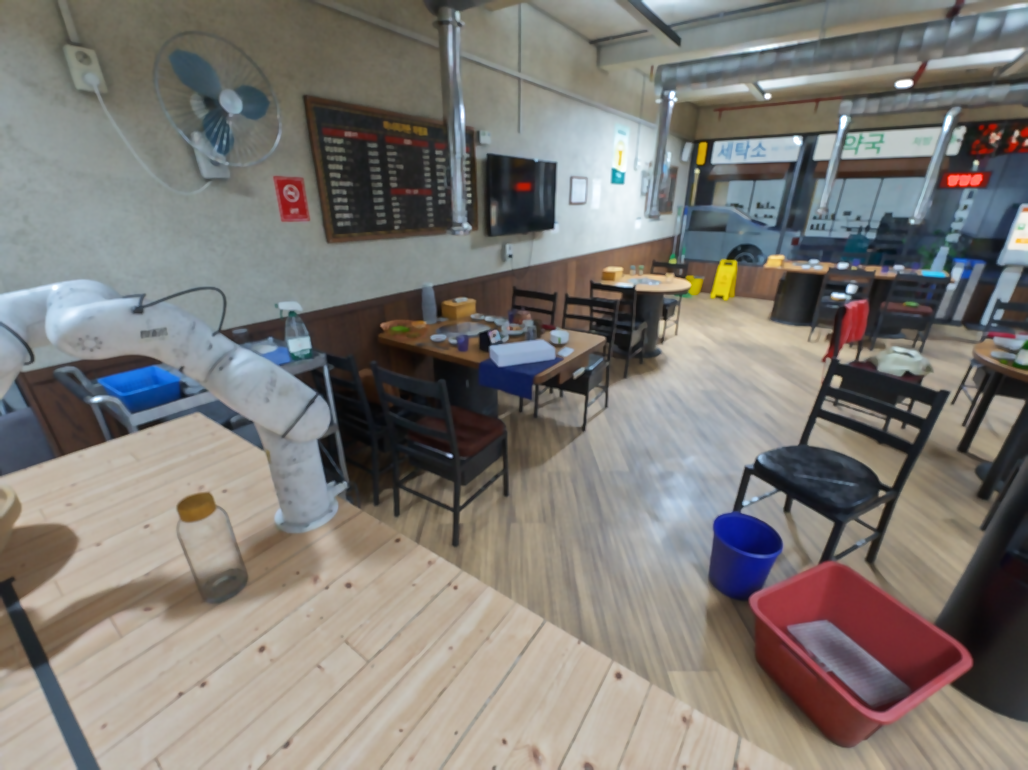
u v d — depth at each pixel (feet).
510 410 10.998
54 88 4.669
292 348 5.970
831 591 5.385
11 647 2.188
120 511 3.136
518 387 6.955
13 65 4.414
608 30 11.923
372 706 1.936
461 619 2.337
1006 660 4.353
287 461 2.766
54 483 3.442
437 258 9.791
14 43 4.388
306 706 1.936
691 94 17.250
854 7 9.894
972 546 6.719
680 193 22.840
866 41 9.552
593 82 13.410
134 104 5.202
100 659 2.131
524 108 11.040
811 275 17.529
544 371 6.953
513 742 1.809
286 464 2.772
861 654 5.021
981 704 4.603
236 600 2.445
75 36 4.675
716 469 8.618
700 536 6.909
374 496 7.526
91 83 4.729
